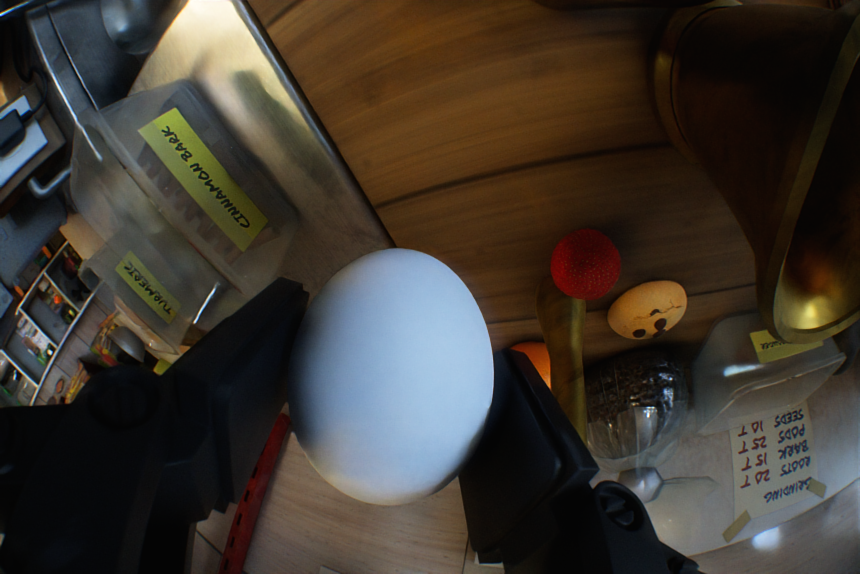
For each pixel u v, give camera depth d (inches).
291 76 4.92
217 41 4.07
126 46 5.21
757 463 6.43
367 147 5.86
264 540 14.94
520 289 8.11
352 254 8.37
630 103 3.93
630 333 7.61
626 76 3.59
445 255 7.75
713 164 2.54
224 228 5.36
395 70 4.54
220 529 16.40
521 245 7.01
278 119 5.55
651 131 4.15
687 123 2.91
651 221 5.55
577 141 4.83
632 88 3.71
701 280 6.21
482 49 3.99
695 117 2.56
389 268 2.04
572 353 5.97
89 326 59.72
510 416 2.17
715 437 8.61
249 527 15.49
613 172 5.05
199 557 14.78
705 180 4.35
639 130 4.23
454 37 3.92
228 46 4.19
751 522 4.99
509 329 9.54
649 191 5.06
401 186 6.46
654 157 4.50
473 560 10.88
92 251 12.33
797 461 4.80
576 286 5.41
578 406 5.20
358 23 3.90
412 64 4.41
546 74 4.06
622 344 8.99
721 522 6.04
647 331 7.27
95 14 3.99
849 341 2.98
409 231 7.39
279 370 2.16
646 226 5.68
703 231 5.20
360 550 13.02
